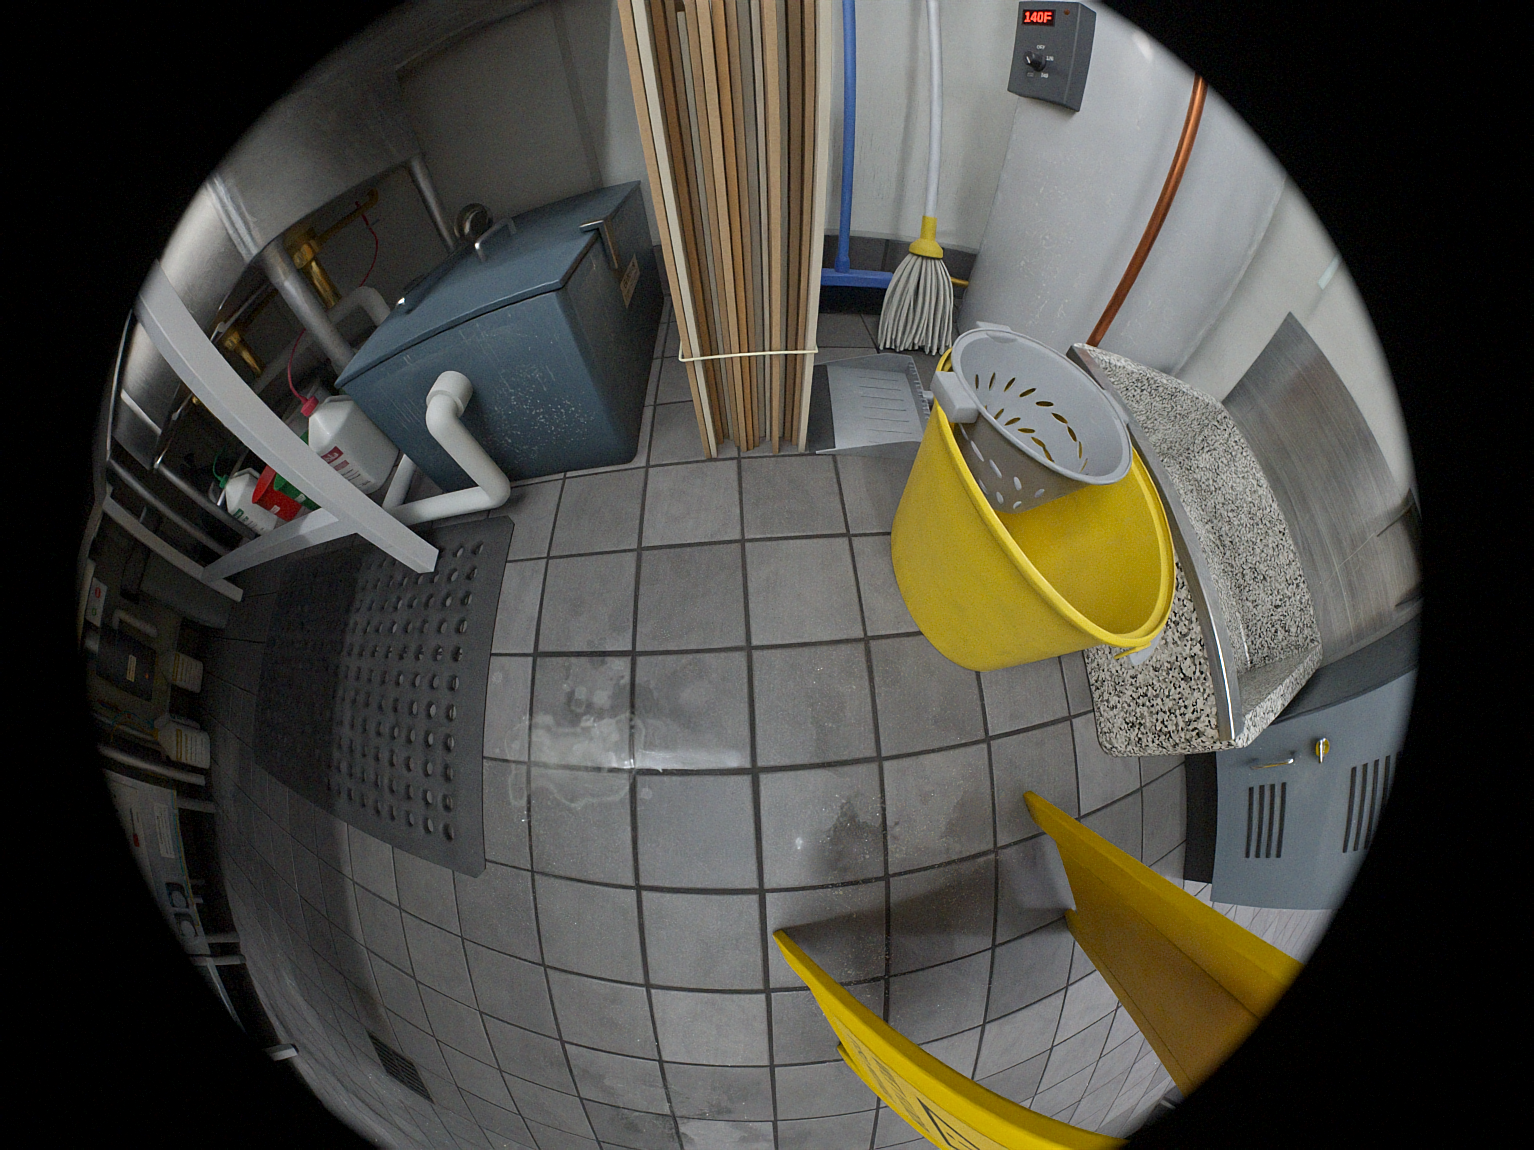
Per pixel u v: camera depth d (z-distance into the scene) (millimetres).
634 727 473
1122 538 322
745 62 139
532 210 549
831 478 605
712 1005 316
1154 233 196
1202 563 251
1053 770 410
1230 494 410
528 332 374
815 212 273
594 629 526
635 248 577
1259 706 178
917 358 728
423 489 663
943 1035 261
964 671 477
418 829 393
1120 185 196
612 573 558
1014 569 271
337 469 567
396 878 363
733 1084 247
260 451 208
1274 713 167
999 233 478
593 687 494
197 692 445
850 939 351
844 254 663
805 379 484
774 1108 219
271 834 335
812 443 632
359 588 563
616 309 509
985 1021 260
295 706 465
